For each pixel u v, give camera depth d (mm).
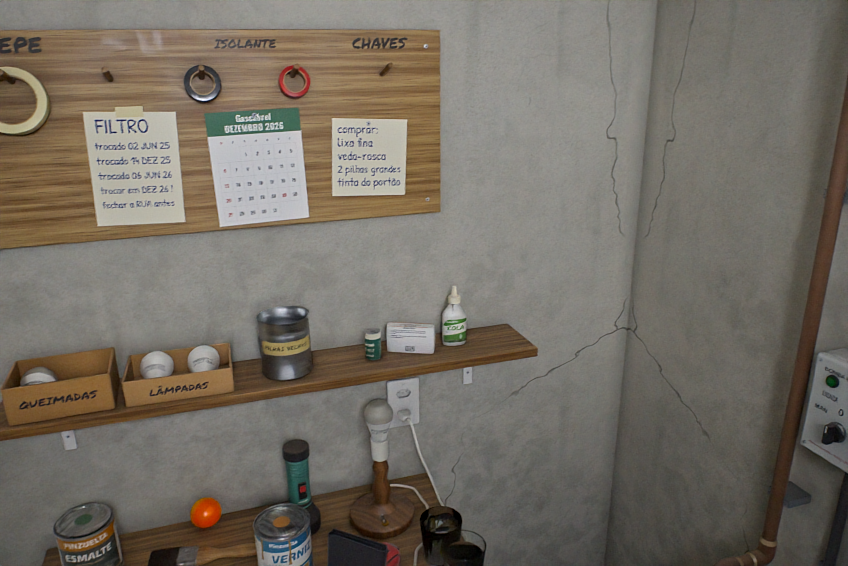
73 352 1252
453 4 1282
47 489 1316
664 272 1500
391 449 1549
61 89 1101
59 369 1234
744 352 1294
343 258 1368
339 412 1475
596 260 1572
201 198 1227
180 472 1397
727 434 1364
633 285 1619
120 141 1153
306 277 1355
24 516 1318
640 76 1460
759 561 1202
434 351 1391
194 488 1418
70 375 1244
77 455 1315
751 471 1311
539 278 1536
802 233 1134
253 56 1181
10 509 1304
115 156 1158
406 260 1415
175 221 1223
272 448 1449
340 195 1308
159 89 1148
